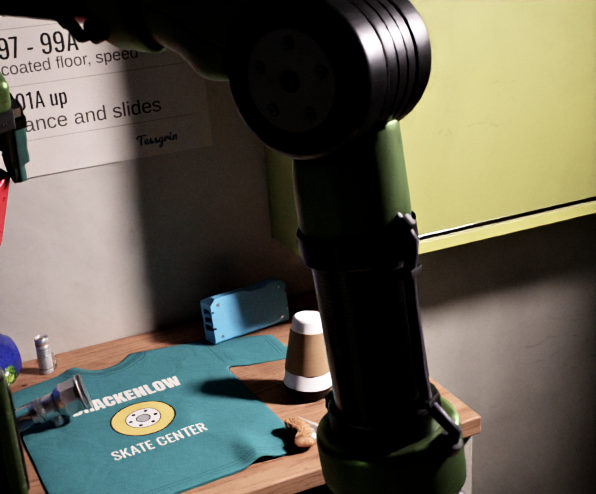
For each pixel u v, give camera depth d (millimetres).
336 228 403
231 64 395
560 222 1680
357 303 416
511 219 1378
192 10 404
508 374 1741
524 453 1825
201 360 1281
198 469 1023
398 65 384
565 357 1792
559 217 1410
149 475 1020
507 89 1308
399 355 425
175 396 1188
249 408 1145
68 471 1038
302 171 404
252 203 1404
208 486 996
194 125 1321
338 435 448
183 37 413
